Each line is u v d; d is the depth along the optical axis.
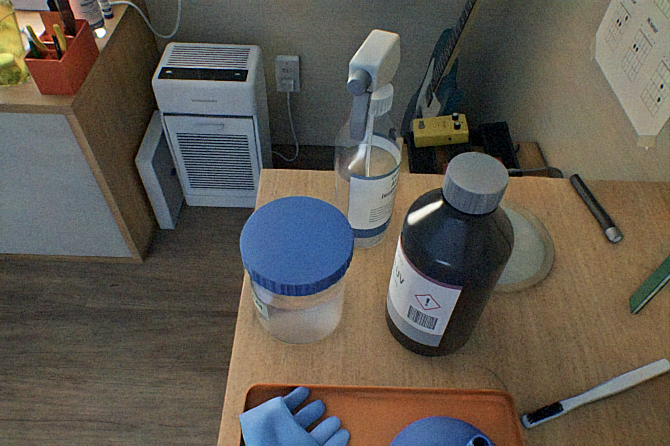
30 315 1.403
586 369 0.497
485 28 1.517
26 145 1.166
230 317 1.417
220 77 1.302
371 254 0.580
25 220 1.380
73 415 1.232
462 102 1.727
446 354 0.494
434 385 0.482
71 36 1.087
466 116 1.773
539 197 0.646
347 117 1.786
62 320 1.396
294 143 1.885
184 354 1.342
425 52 1.583
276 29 1.532
